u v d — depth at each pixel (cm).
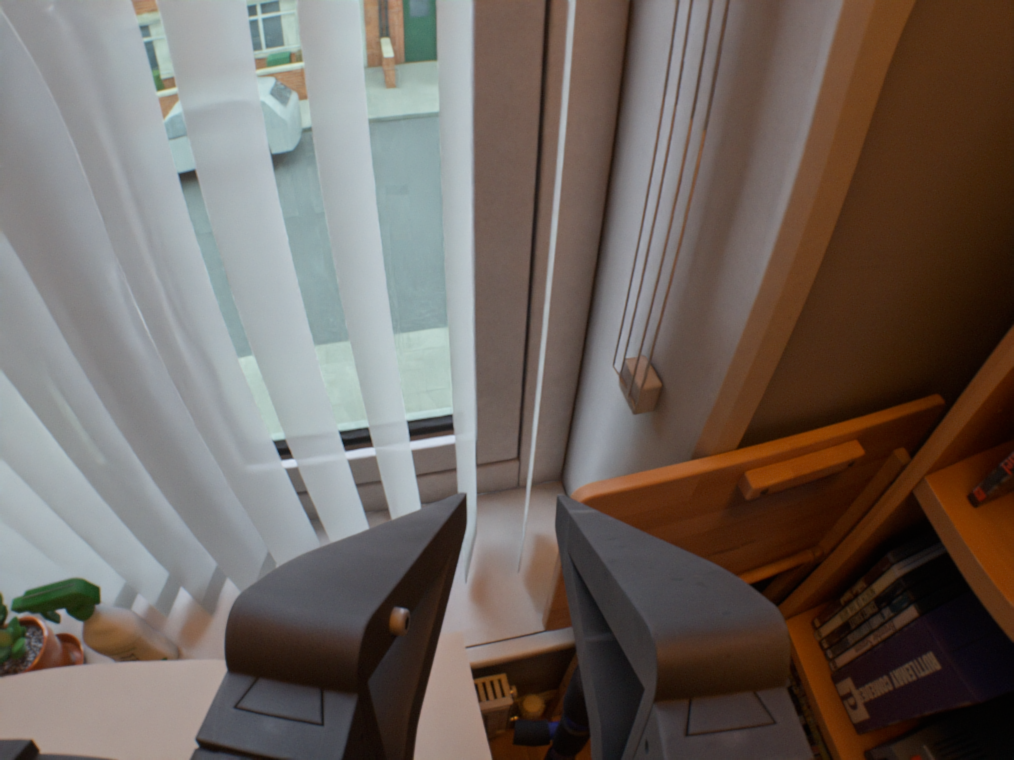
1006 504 37.3
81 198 35.5
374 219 45.1
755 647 6.5
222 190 34.4
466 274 49.7
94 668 37.0
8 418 43.2
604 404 70.4
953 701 39.0
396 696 9.4
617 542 10.2
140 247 35.7
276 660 6.5
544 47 46.9
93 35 26.5
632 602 7.6
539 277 64.4
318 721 6.0
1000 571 33.1
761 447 49.1
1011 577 32.7
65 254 35.0
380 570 8.6
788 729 5.7
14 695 35.0
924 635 41.9
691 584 8.1
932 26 24.8
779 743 5.5
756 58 30.4
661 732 5.9
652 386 52.8
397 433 61.4
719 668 6.4
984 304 47.1
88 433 47.6
